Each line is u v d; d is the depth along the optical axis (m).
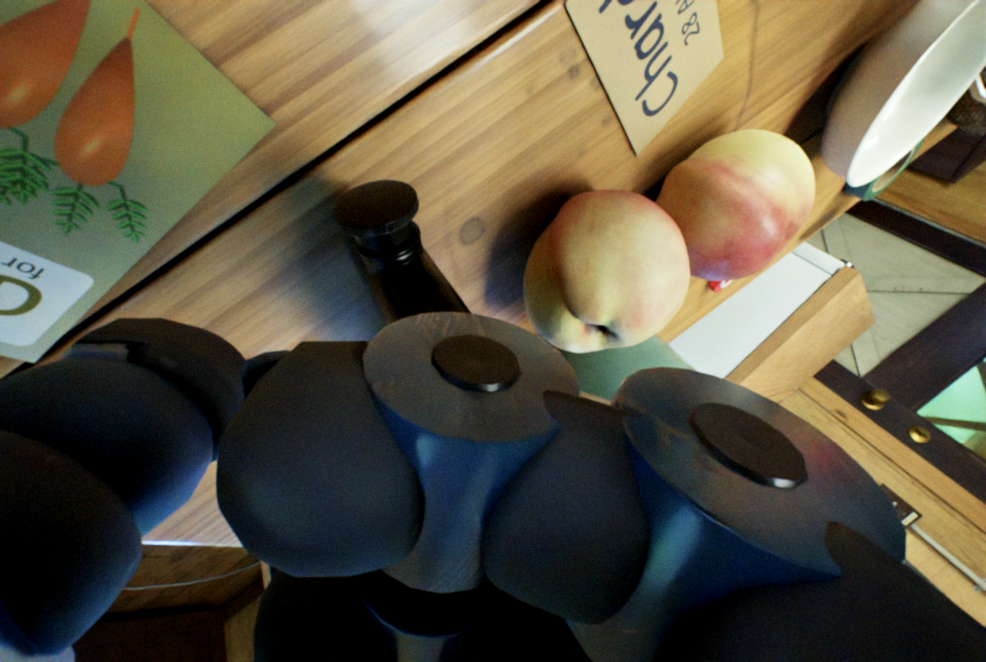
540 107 0.163
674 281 0.166
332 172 0.138
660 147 0.217
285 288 0.158
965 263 1.564
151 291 0.134
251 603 1.833
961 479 1.262
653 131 0.203
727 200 0.191
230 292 0.148
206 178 0.119
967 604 1.129
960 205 1.677
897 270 1.646
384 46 0.122
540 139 0.174
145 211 0.117
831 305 0.555
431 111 0.142
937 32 0.206
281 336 0.173
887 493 1.270
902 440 1.358
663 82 0.184
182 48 0.099
